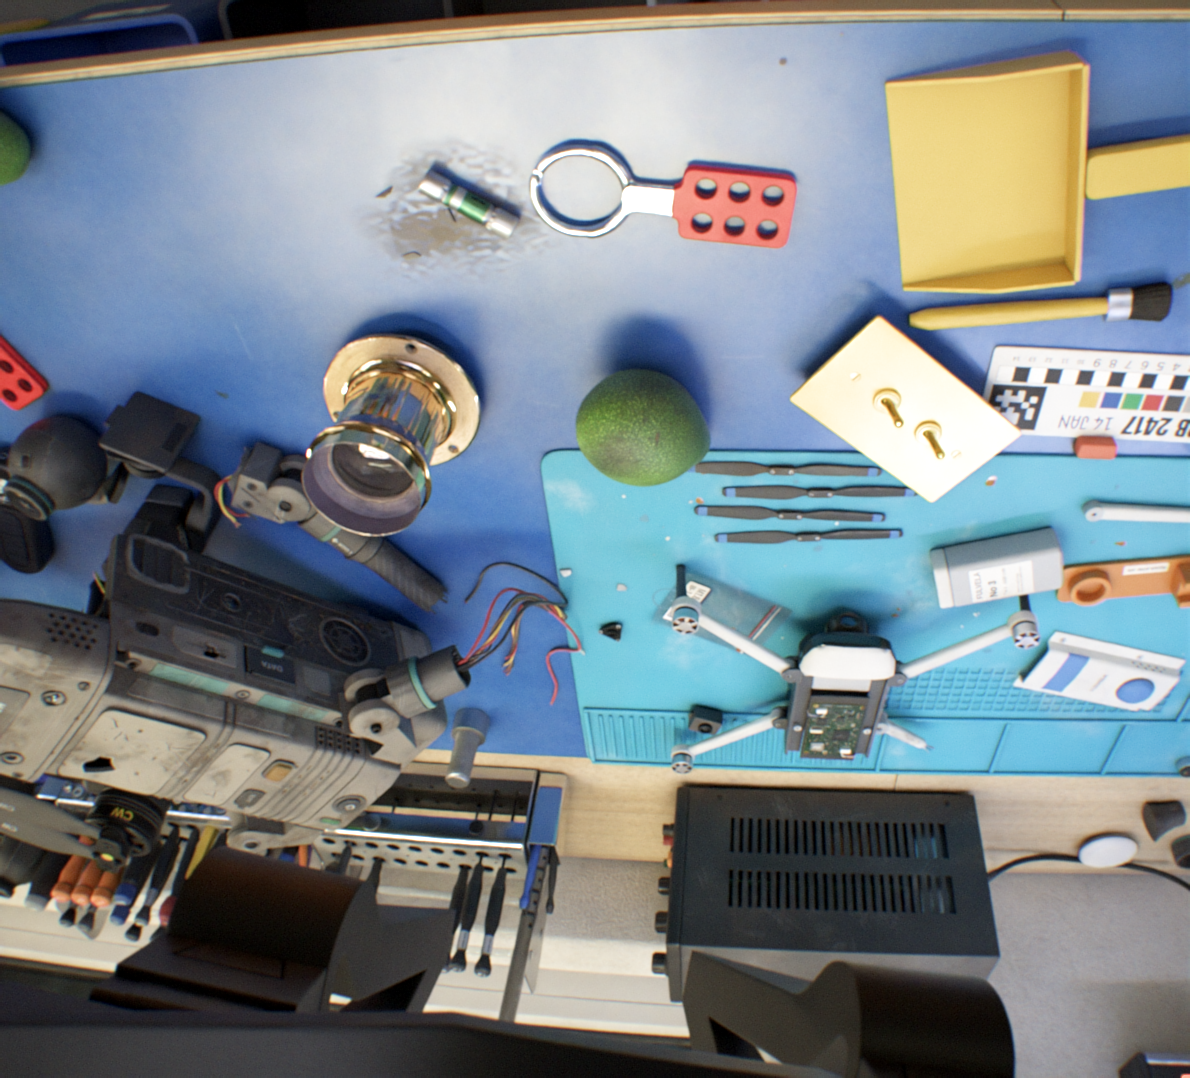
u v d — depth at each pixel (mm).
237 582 605
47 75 459
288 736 571
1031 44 400
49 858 818
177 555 581
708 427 570
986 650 673
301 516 609
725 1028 153
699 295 510
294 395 587
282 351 564
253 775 576
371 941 117
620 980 935
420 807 898
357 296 533
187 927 101
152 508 636
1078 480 560
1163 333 489
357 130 465
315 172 483
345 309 539
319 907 104
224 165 484
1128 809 806
